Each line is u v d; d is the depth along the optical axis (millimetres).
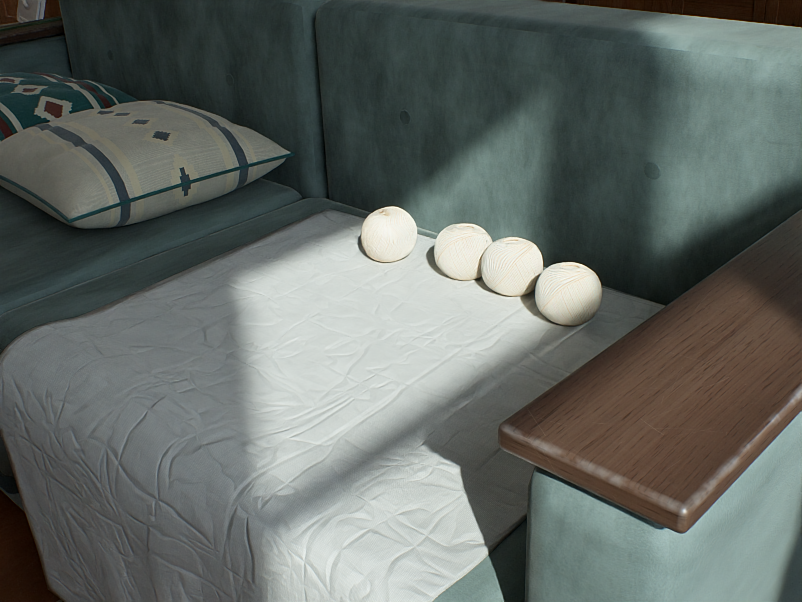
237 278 1272
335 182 1576
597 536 572
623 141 1154
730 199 1080
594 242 1240
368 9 1400
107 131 1452
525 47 1210
